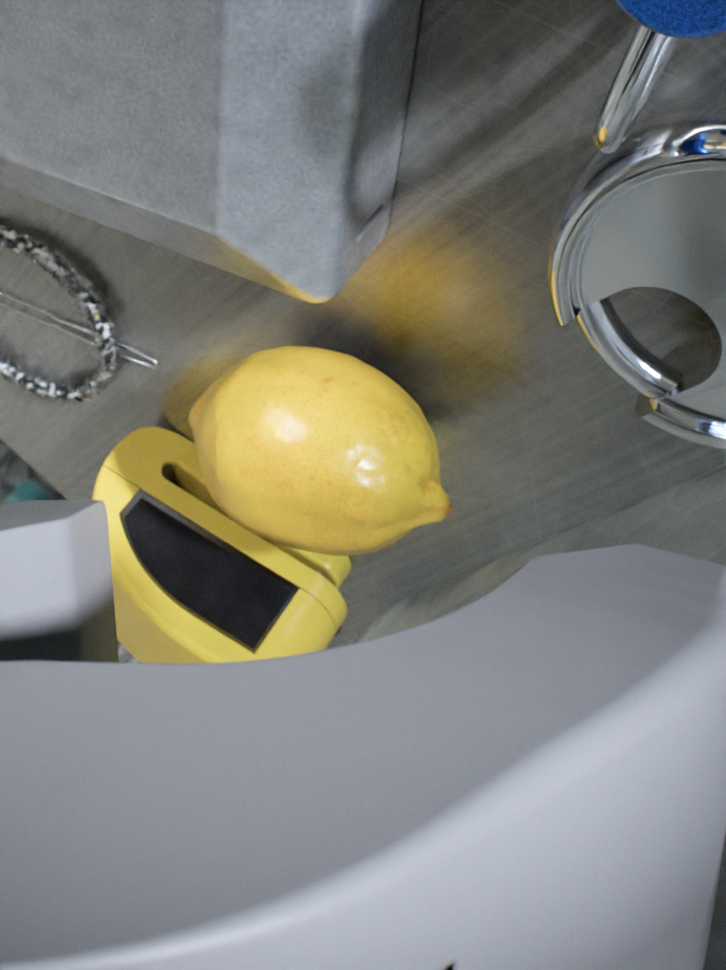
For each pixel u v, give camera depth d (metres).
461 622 0.107
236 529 0.364
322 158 0.243
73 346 0.382
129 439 0.376
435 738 0.085
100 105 0.249
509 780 0.079
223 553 0.357
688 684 0.095
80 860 0.071
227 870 0.070
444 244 0.283
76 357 0.384
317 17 0.220
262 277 0.271
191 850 0.072
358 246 0.271
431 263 0.288
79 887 0.068
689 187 0.214
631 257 0.230
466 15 0.242
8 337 0.397
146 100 0.242
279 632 0.345
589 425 0.295
